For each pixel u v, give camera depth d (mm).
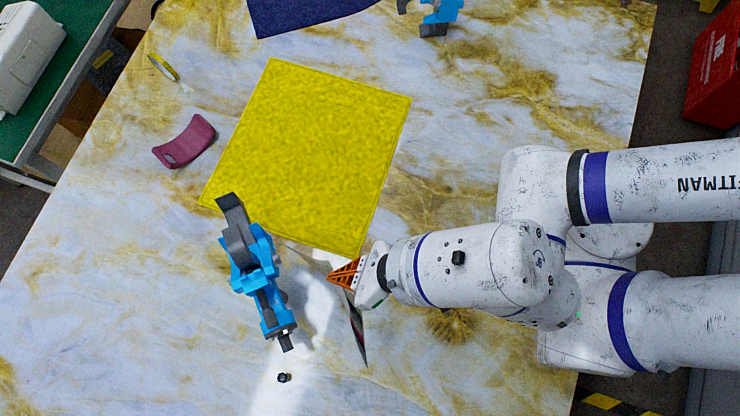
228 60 1241
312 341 1024
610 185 584
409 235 1090
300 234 1092
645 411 1736
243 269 860
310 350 1018
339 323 1034
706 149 535
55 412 989
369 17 1273
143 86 1223
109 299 1059
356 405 984
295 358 1014
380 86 1209
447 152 1150
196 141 1156
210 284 1065
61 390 1003
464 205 1109
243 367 1011
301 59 1237
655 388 1760
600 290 747
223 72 1230
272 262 869
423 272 569
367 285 671
